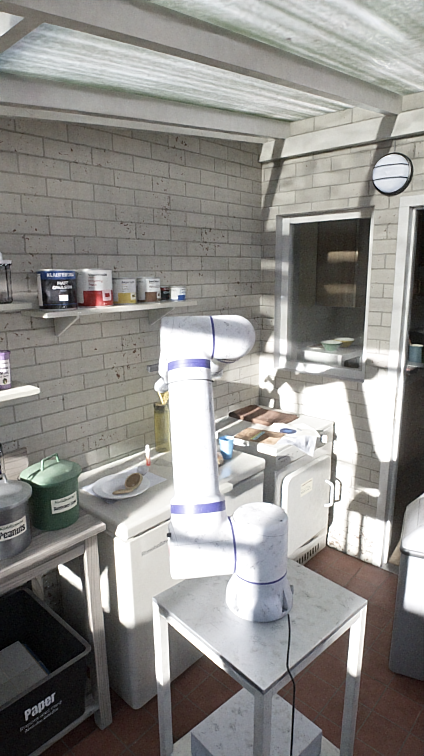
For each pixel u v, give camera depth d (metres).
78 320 2.085
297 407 2.986
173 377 1.375
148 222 2.288
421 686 1.967
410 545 1.879
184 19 1.224
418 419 3.930
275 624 1.306
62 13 0.985
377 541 2.764
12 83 1.538
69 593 2.048
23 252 1.857
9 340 1.868
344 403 2.757
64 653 1.802
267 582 1.309
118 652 1.843
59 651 1.829
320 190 2.625
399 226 2.371
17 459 1.926
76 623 2.056
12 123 1.749
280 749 1.463
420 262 4.636
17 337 1.891
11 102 1.546
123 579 1.717
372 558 2.806
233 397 2.978
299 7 1.237
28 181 1.828
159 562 1.812
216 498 1.308
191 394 1.347
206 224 2.580
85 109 1.744
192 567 1.262
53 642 1.857
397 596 1.957
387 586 2.613
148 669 1.855
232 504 2.108
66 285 1.820
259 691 1.112
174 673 1.981
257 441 2.472
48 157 1.872
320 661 2.112
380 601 2.495
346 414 2.761
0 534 1.397
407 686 1.969
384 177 2.278
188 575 1.277
